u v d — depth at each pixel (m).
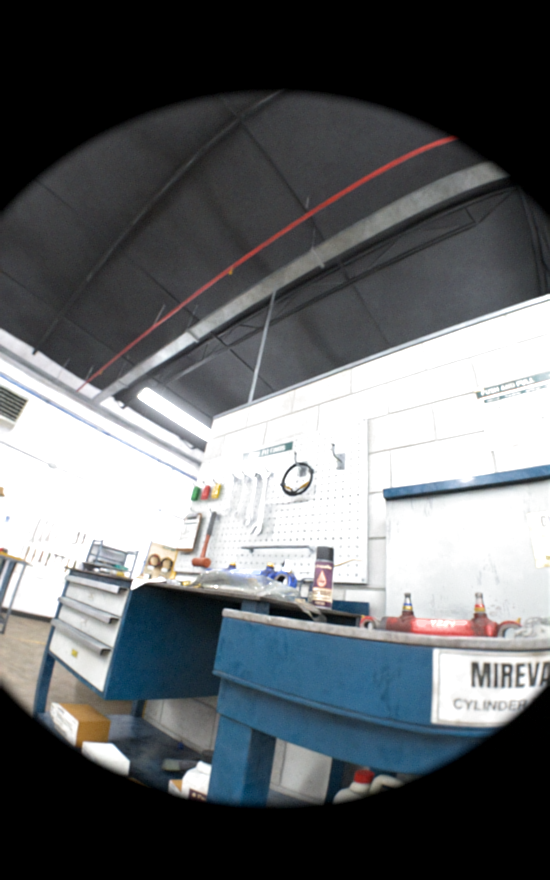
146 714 1.544
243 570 1.119
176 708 1.446
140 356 5.351
